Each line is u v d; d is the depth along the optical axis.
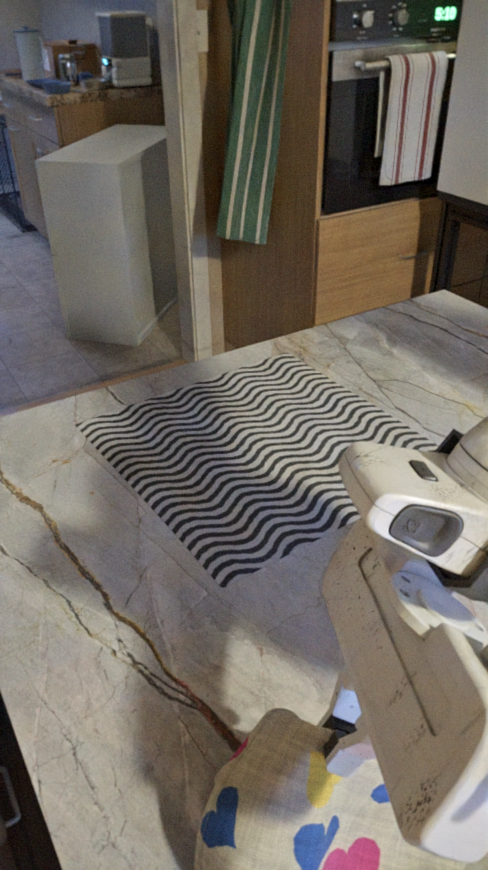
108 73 3.278
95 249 2.782
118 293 2.867
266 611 0.610
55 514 0.724
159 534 0.696
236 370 0.977
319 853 0.396
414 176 2.008
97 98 3.203
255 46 1.949
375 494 0.306
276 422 0.863
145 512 0.725
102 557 0.670
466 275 2.452
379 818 0.426
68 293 2.935
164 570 0.654
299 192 2.046
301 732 0.406
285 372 0.970
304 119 1.922
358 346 1.036
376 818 0.426
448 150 1.939
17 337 3.083
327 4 1.719
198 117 2.290
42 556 0.672
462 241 2.356
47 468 0.792
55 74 3.653
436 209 2.221
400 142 1.918
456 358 0.999
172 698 0.538
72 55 3.310
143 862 0.439
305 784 0.393
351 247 2.114
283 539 0.685
